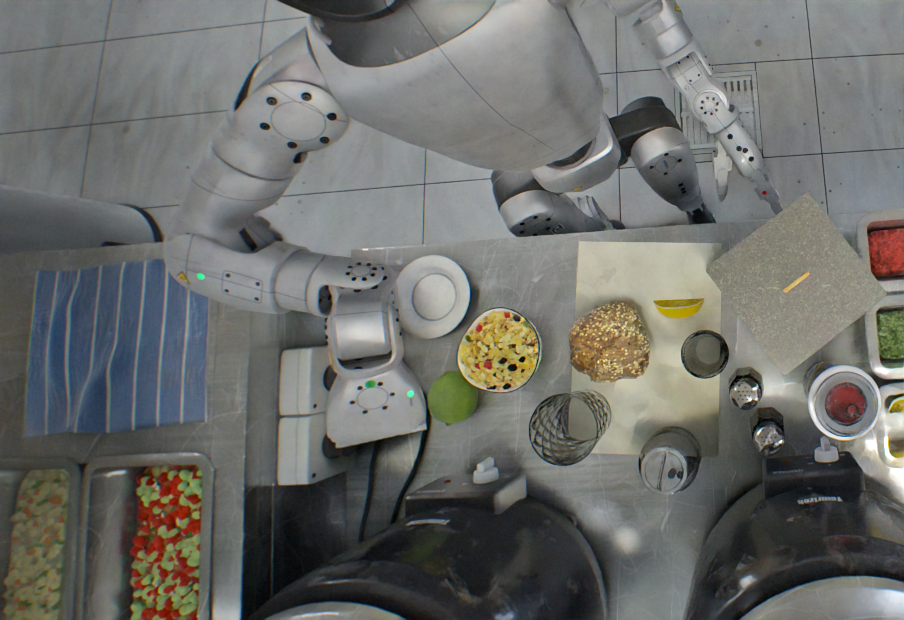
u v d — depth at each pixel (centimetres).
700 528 70.3
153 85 158.7
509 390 68.0
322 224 151.6
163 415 56.7
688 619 47.6
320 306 48.7
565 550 61.3
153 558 57.3
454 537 52.5
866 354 74.0
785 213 61.5
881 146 155.6
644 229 76.7
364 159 154.7
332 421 47.0
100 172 154.1
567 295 75.2
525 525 60.2
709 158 154.9
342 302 45.1
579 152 73.4
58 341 57.3
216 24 162.0
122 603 56.7
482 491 60.6
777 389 73.2
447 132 47.6
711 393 73.1
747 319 59.6
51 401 56.9
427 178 153.8
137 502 59.5
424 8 38.8
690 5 162.6
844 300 59.9
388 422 49.6
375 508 70.4
